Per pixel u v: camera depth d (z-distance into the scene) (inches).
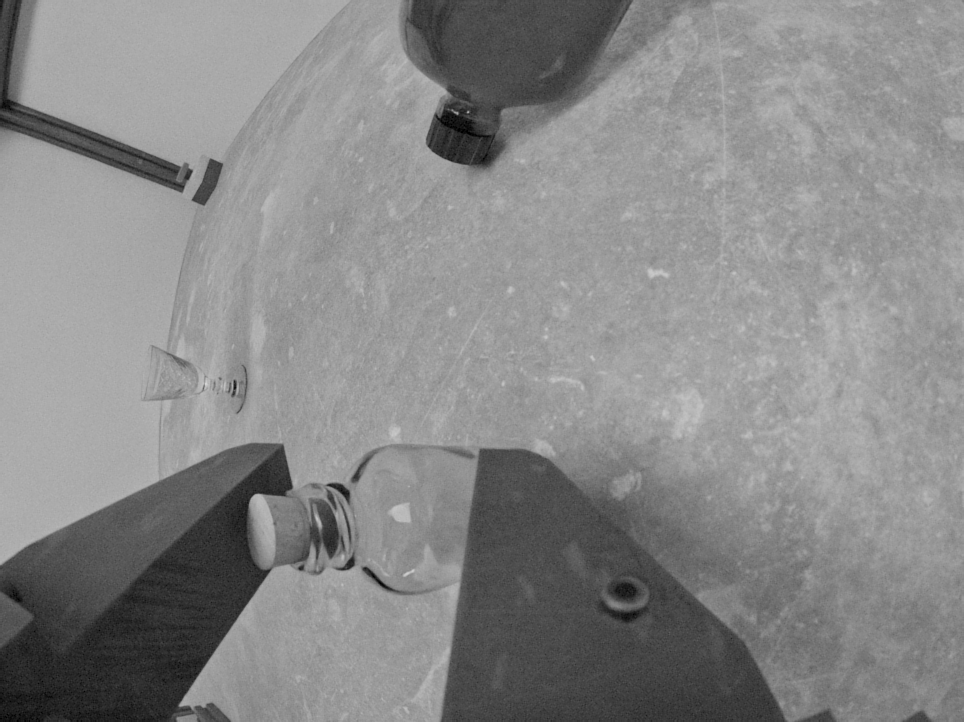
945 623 2.15
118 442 19.38
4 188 13.66
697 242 4.99
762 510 3.95
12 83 11.50
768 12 4.46
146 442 21.11
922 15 2.67
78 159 18.99
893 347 3.28
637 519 4.84
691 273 4.99
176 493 2.60
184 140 23.96
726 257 4.72
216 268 18.39
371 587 7.39
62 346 17.26
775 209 4.37
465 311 7.18
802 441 3.83
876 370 3.39
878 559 2.94
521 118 7.32
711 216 4.91
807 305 4.02
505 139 7.45
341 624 7.78
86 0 10.38
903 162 3.23
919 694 2.02
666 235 5.27
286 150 15.54
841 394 3.63
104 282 20.62
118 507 2.26
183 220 27.17
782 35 4.33
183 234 27.01
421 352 7.64
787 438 3.94
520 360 6.33
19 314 14.75
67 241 18.25
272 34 18.70
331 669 7.80
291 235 12.58
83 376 18.25
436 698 5.98
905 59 3.03
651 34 5.84
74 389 17.52
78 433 17.12
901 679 2.26
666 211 5.32
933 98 2.82
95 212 20.33
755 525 3.96
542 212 6.60
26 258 15.39
